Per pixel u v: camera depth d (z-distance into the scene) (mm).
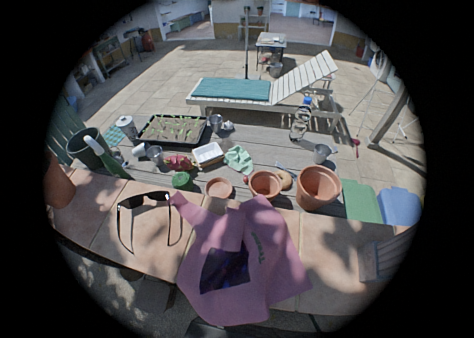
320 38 4957
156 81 3197
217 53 4019
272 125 2211
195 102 2141
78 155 649
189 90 2869
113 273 1205
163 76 3323
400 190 986
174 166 652
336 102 2516
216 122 867
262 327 575
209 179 692
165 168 736
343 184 1025
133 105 2690
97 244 408
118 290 1129
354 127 2147
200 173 713
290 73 2117
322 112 1895
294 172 697
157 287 993
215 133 863
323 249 387
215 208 465
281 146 793
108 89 3190
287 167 714
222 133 861
